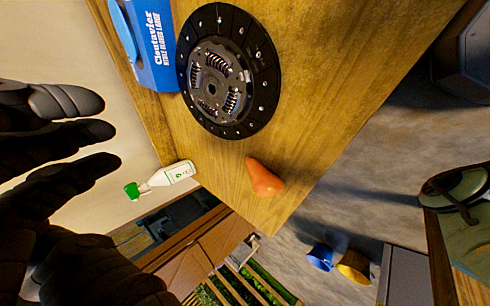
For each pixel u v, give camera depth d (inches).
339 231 57.89
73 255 2.50
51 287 2.17
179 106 17.92
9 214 2.23
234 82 9.69
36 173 2.93
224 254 86.35
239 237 92.81
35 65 13.13
